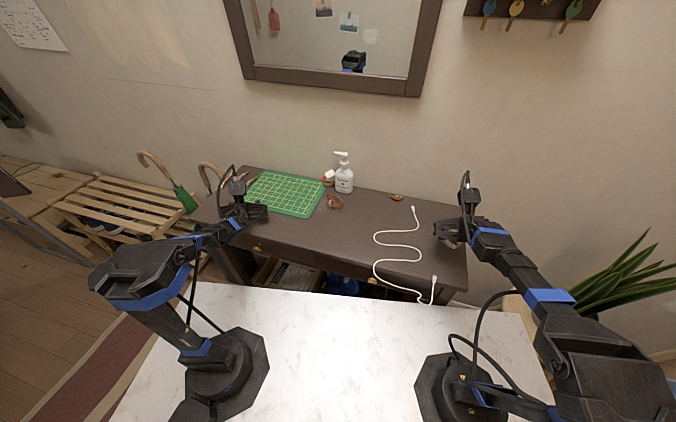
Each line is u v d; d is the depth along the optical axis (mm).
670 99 524
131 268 335
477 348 383
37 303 1435
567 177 703
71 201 1375
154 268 330
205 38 730
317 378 612
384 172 881
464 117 671
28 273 1576
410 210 856
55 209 1332
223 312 730
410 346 664
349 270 794
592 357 249
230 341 598
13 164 1661
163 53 806
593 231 800
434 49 585
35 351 1254
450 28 549
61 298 1456
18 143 1572
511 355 648
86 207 1765
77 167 1565
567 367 250
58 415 1070
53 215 1437
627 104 551
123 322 1350
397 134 764
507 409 375
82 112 1153
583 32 493
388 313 727
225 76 799
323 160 926
